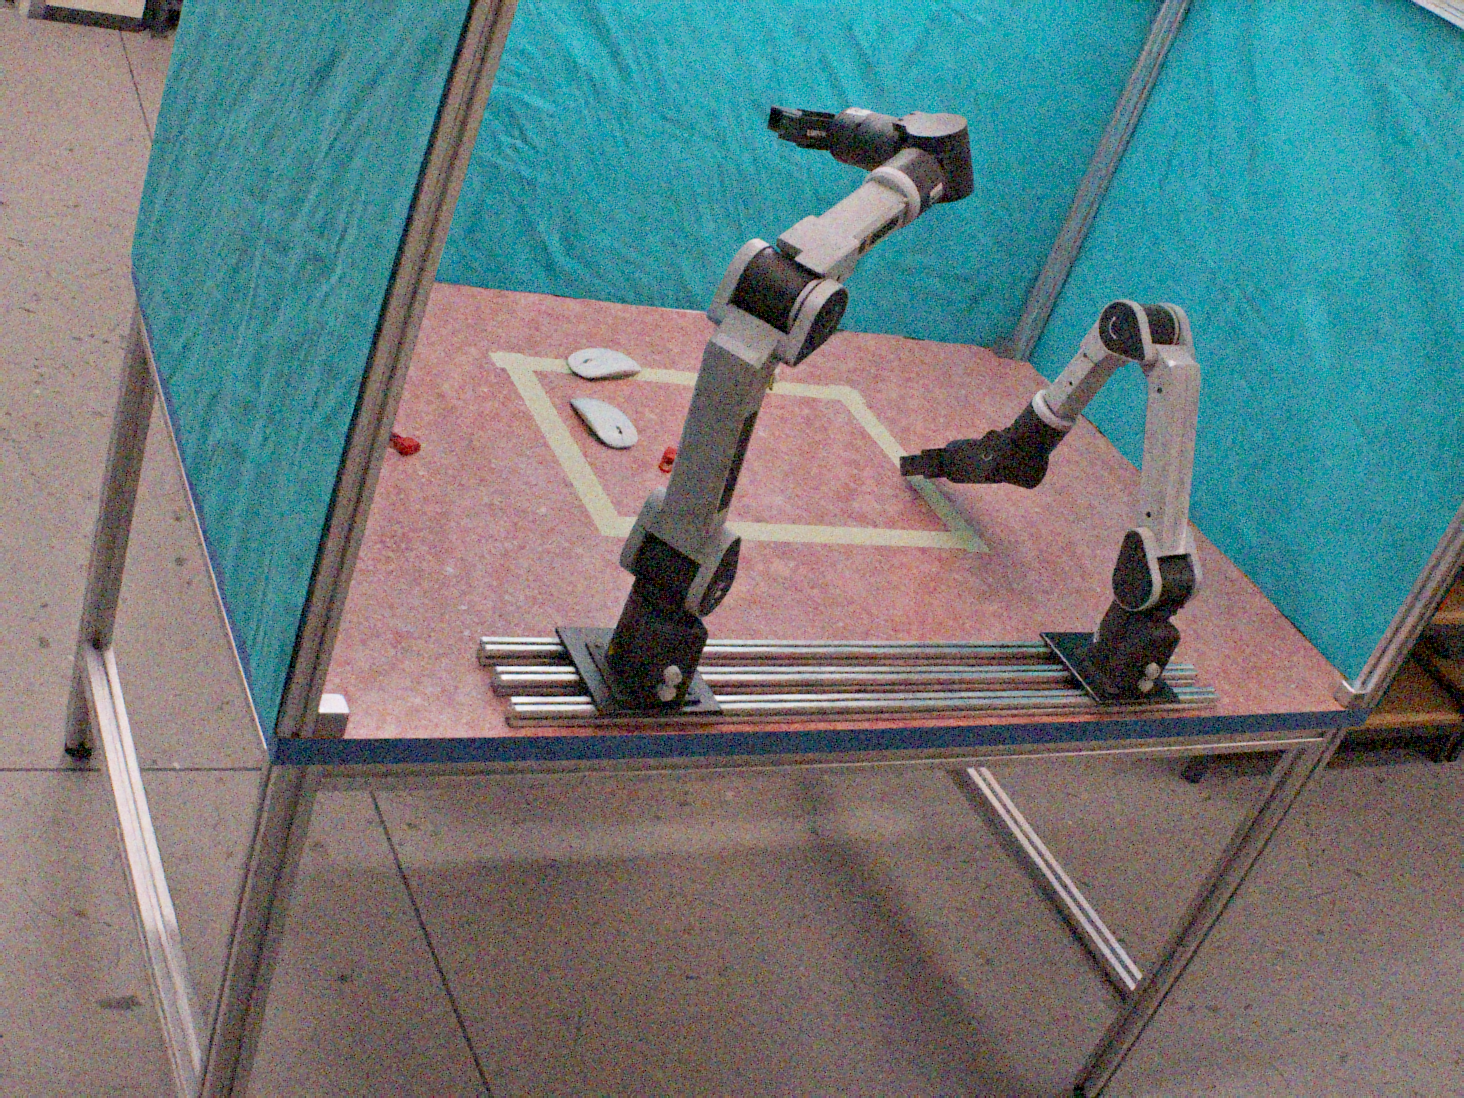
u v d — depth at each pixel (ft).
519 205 7.496
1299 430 7.691
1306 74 7.698
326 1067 6.951
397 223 3.987
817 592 6.420
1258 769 11.848
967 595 6.809
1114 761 11.282
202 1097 5.530
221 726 8.511
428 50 3.880
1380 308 7.326
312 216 4.558
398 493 5.972
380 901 7.905
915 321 8.930
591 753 5.259
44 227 12.297
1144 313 6.220
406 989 7.498
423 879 8.137
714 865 9.006
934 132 5.211
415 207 3.944
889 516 7.152
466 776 5.134
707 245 8.078
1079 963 9.346
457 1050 7.305
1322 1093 9.050
